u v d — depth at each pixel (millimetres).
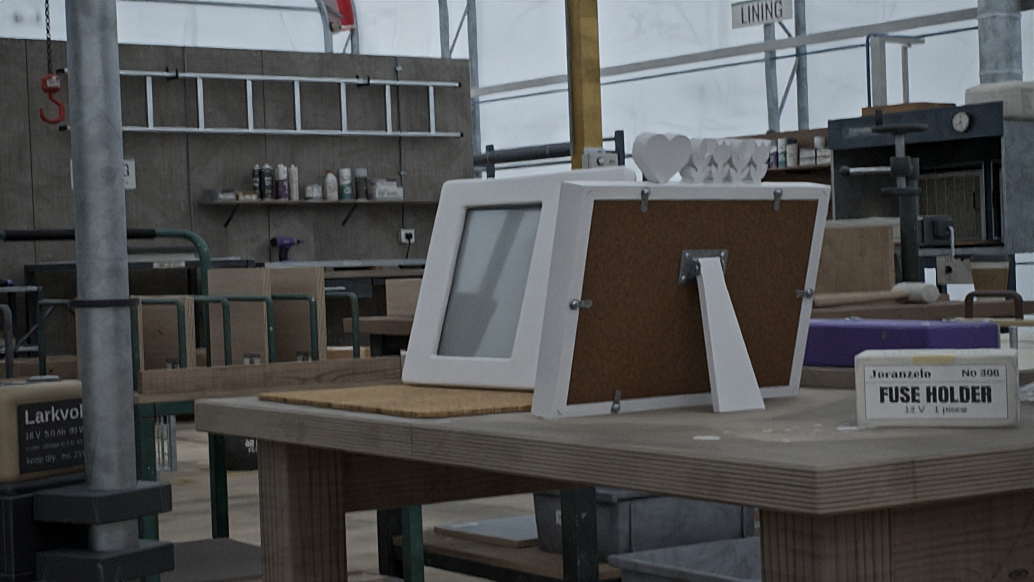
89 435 1051
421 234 10811
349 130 10558
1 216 9465
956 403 1106
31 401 1065
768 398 1362
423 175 10821
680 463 1009
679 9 13198
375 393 1461
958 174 10400
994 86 9640
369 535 5299
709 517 3841
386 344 4149
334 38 16732
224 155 10136
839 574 979
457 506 5873
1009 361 1097
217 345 3879
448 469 1549
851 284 4495
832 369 1444
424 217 10823
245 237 10201
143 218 9879
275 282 3855
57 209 9624
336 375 3561
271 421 1393
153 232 4317
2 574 1045
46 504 1046
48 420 1075
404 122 10754
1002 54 10147
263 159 10263
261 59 10262
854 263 4484
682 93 13207
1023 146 9467
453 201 1554
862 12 11769
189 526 5584
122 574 1042
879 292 4125
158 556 1067
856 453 979
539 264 1452
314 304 3648
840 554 979
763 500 956
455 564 3955
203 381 3411
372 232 10634
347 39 16751
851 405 1283
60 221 9632
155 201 9917
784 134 11792
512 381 1438
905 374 1113
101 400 1048
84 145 1046
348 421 1300
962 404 1105
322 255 10458
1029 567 1077
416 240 10792
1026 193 9477
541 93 14017
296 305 3785
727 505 3867
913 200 4418
